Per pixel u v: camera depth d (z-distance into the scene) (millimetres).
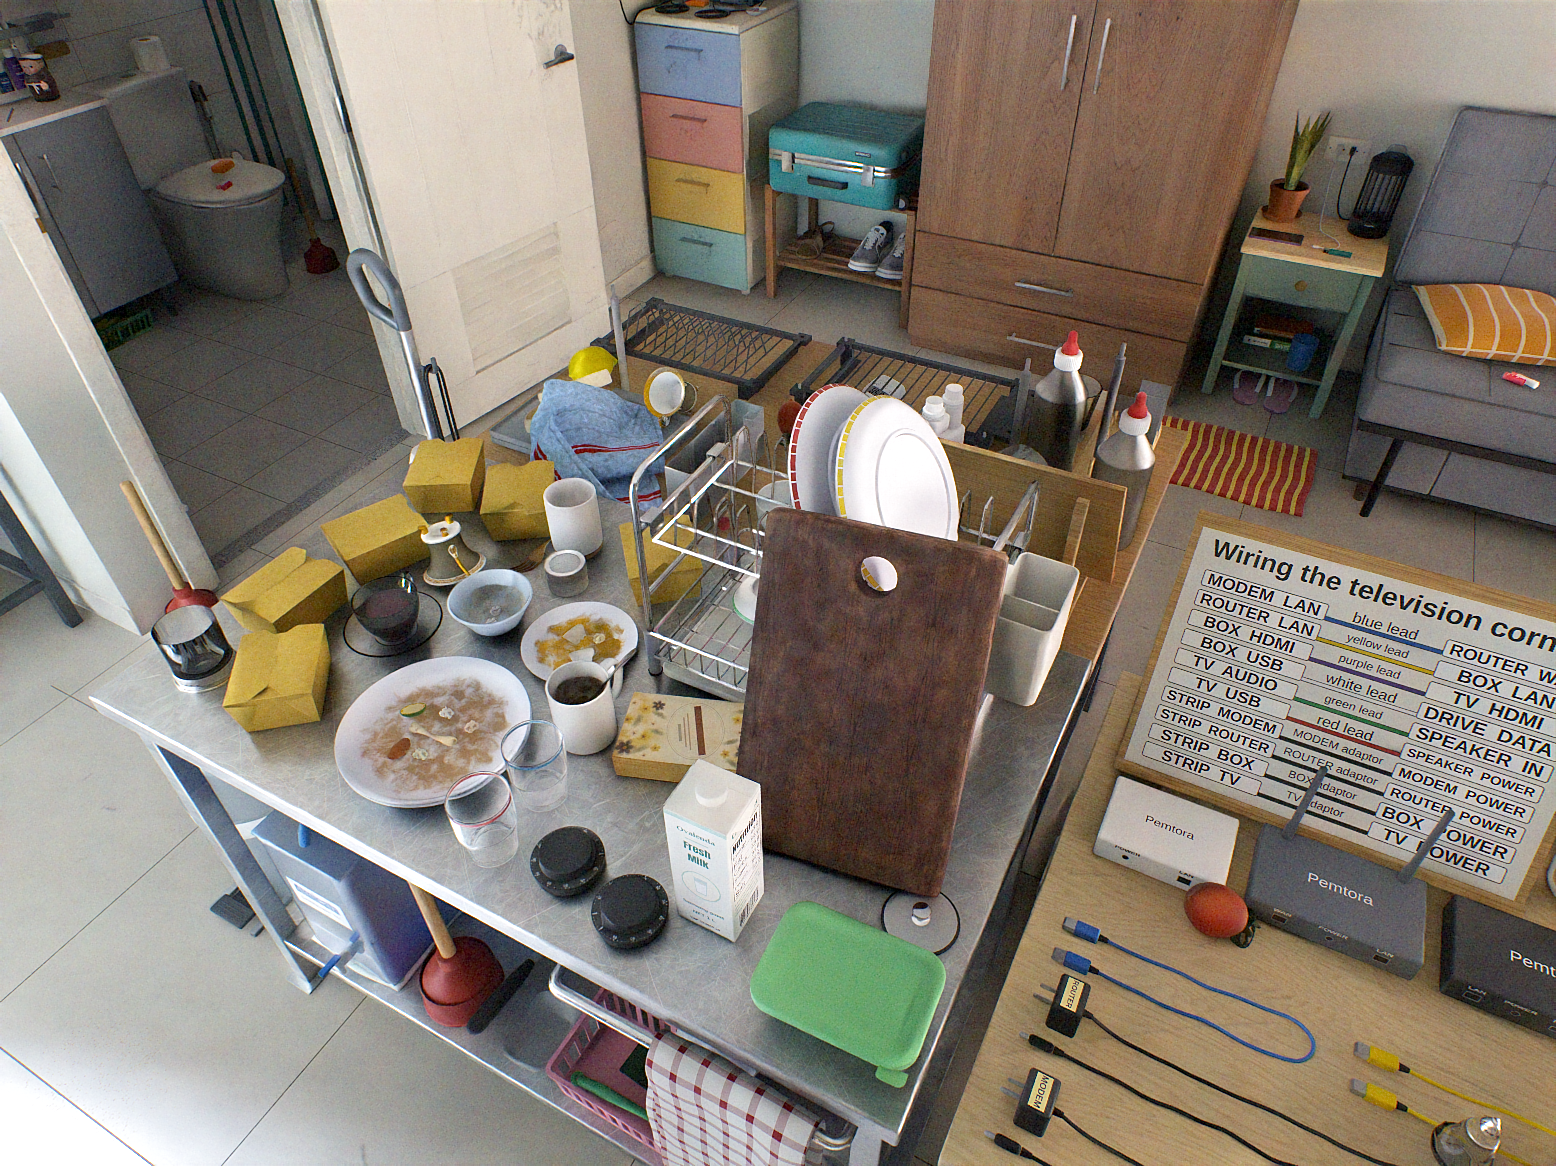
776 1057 1009
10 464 2365
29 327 2158
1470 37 2876
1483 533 2874
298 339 3820
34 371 2193
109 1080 1778
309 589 1447
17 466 2351
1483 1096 973
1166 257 3074
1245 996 1050
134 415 2419
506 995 1654
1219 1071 994
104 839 2155
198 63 4075
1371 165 3052
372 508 1587
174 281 4213
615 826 1216
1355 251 3078
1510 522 2911
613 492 1775
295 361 3694
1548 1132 946
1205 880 1113
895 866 1125
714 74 3527
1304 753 1164
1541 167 2797
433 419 2052
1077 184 3071
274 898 1750
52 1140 1705
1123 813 1177
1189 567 1189
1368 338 3167
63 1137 1708
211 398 3506
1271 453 3173
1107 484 1284
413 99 2739
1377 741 1131
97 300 3654
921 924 1107
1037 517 1456
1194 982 1060
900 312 3793
